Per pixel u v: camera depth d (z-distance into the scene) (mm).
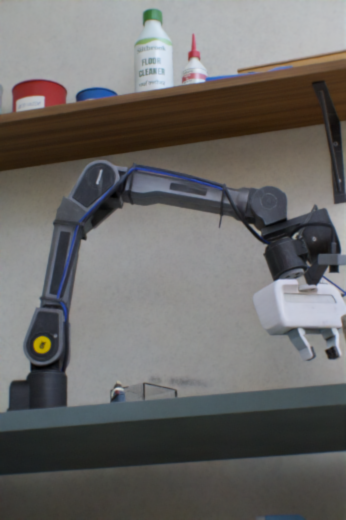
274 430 1634
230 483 1900
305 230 1803
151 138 2082
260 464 1895
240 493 1890
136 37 2212
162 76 2051
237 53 2137
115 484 1957
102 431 1608
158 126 2034
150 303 2038
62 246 1827
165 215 2081
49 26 2280
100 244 2102
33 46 2276
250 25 2147
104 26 2241
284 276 1790
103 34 2237
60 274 1812
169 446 1746
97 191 1832
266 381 1934
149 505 1929
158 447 1752
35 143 2090
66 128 2033
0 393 2071
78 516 1960
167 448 1763
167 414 1530
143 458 1853
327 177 2011
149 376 1998
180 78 2157
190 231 2057
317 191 2009
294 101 1953
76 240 1811
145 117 1998
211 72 2141
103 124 2021
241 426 1597
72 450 1760
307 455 1877
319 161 2025
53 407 1742
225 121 2021
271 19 2138
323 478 1858
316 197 2006
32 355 1755
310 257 1796
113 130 2046
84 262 2101
